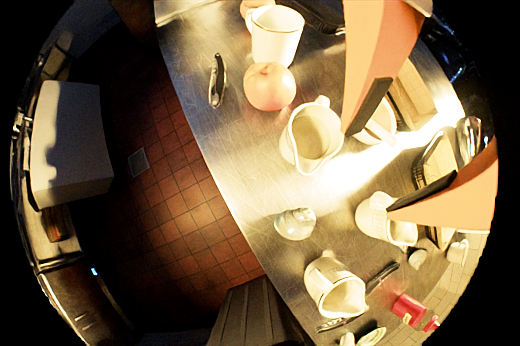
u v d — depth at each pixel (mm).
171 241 1134
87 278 734
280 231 222
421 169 210
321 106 169
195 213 1165
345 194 249
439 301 201
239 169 253
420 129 218
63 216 885
